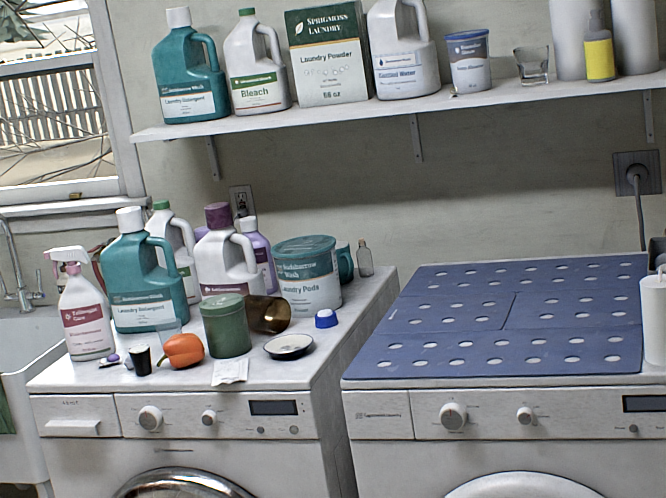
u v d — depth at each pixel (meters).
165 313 2.501
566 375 1.913
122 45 2.955
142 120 3.009
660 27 2.501
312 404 2.098
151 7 2.892
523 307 2.274
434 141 2.762
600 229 2.698
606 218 2.685
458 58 2.459
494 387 1.969
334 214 2.915
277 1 2.775
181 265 2.650
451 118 2.729
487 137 2.715
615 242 2.697
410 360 2.087
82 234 3.193
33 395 2.315
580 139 2.643
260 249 2.628
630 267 2.414
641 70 2.347
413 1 2.519
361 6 2.629
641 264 2.422
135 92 2.988
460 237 2.823
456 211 2.803
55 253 2.340
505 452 2.002
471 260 2.833
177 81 2.723
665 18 2.491
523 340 2.094
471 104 2.397
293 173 2.915
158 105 2.978
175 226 2.669
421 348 2.139
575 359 1.972
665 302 1.846
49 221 3.200
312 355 2.209
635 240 2.679
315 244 2.456
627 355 1.942
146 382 2.211
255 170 2.948
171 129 2.692
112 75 2.977
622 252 2.699
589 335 2.064
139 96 2.988
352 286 2.621
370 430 2.073
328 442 2.171
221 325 2.246
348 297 2.543
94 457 2.318
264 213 2.981
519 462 1.999
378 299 2.566
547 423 1.952
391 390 2.034
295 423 2.122
